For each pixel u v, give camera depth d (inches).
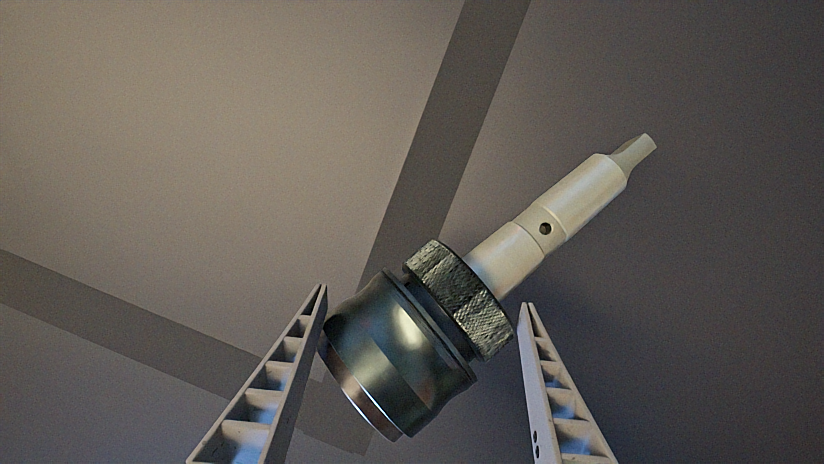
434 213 11.75
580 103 11.24
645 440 11.92
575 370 11.88
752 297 11.38
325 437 12.54
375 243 11.93
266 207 12.07
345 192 11.88
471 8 11.21
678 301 11.52
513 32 11.19
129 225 12.39
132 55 11.94
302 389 6.51
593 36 11.07
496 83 11.33
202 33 11.76
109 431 13.02
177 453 12.93
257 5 11.59
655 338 11.65
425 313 7.10
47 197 12.49
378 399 6.90
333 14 11.47
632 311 11.63
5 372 13.09
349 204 11.90
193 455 5.01
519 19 11.15
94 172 12.32
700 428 11.78
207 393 12.69
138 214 12.34
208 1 11.67
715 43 10.89
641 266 11.51
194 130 12.01
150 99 12.02
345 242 12.00
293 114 11.78
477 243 11.75
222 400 12.67
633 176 11.31
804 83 10.82
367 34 11.46
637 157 8.42
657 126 11.16
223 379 12.60
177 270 12.41
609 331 11.72
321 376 12.40
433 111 11.51
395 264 11.94
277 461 5.51
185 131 12.03
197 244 12.30
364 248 11.98
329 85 11.65
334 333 7.32
